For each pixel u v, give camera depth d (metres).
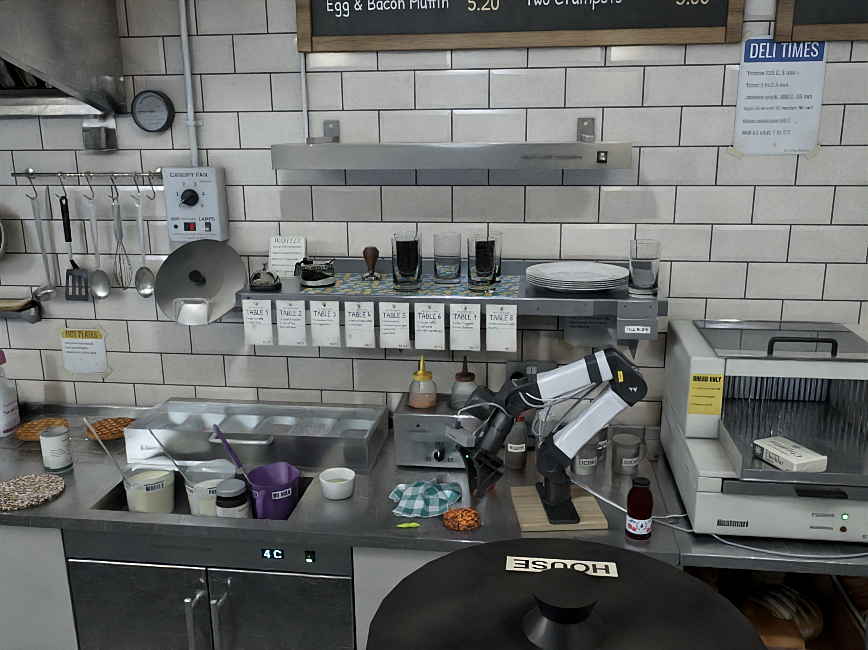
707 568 2.239
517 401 1.811
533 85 2.128
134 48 2.242
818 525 1.726
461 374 2.147
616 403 1.793
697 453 1.818
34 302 2.476
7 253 2.458
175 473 2.152
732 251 2.169
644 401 2.312
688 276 2.202
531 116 2.149
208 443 2.149
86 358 2.510
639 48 2.070
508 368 2.328
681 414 1.953
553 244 2.228
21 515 1.913
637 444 2.077
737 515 1.744
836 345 1.813
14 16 1.792
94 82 2.118
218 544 1.885
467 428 2.091
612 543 1.759
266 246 2.340
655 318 1.938
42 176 2.329
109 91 2.192
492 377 2.352
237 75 2.225
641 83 2.092
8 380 2.395
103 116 2.299
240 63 2.214
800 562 1.685
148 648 1.989
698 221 2.163
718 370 1.849
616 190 2.169
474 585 0.424
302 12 2.136
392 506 1.938
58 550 1.949
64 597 1.983
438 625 0.391
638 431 2.318
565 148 1.931
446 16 2.100
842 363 1.810
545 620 0.374
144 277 2.379
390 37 2.123
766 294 2.187
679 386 1.989
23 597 2.000
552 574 0.387
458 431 1.801
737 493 1.723
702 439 1.897
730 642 0.378
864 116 2.041
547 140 2.159
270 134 2.254
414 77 2.165
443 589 0.422
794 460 1.683
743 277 2.185
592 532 1.806
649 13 2.034
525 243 2.238
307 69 2.196
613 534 1.797
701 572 2.227
